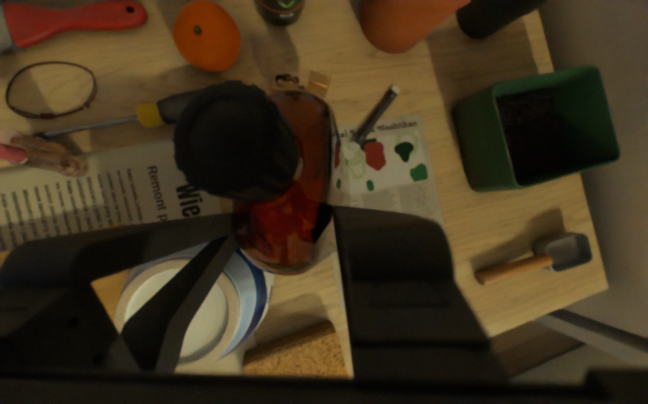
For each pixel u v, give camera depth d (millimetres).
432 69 355
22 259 57
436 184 348
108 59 281
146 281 165
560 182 386
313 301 310
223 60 274
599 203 396
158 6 293
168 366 80
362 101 334
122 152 279
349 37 334
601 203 394
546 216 378
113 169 276
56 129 269
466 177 357
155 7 293
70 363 54
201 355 172
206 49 260
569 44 384
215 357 171
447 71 359
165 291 91
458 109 340
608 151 328
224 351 185
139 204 279
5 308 50
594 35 355
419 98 349
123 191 277
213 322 175
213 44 260
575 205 389
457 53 363
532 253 371
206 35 257
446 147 353
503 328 356
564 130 369
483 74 370
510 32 382
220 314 176
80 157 271
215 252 105
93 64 279
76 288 55
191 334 172
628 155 352
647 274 363
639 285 374
